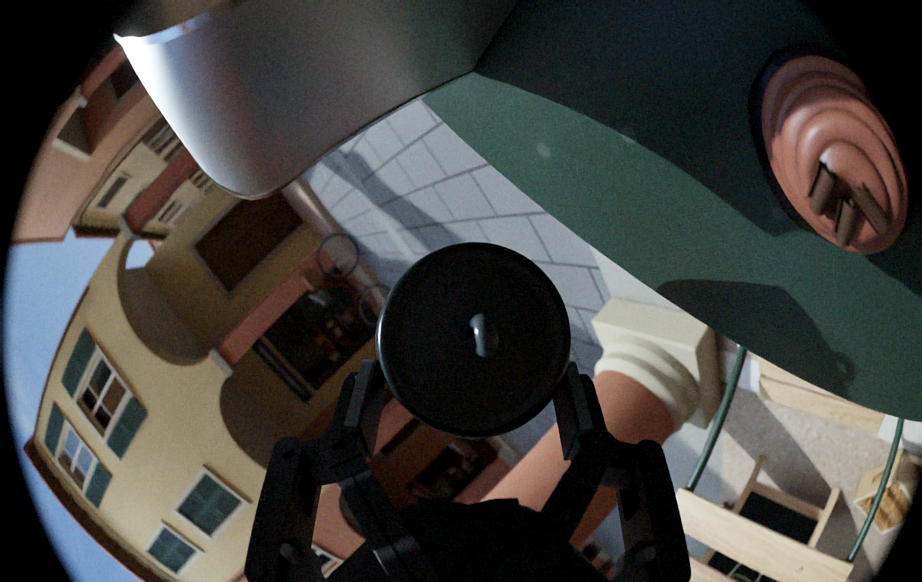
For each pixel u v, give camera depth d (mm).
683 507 464
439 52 126
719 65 76
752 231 118
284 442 112
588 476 107
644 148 138
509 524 96
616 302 1422
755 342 155
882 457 463
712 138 104
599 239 213
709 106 94
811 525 781
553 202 221
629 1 79
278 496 97
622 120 135
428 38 108
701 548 2798
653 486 102
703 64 81
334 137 140
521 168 218
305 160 139
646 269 198
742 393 1130
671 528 89
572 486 100
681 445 1828
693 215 143
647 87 110
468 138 233
